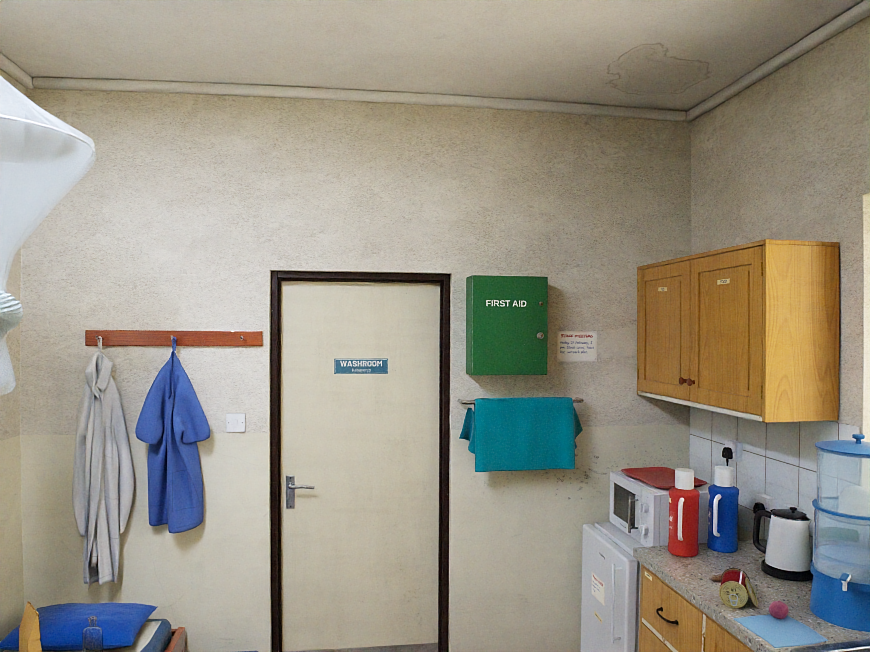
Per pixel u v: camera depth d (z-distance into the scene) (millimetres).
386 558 3048
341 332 3019
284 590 2976
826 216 2248
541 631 3049
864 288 2080
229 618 2832
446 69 2660
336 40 2387
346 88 2875
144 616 2568
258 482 2854
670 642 2240
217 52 2481
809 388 2158
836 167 2196
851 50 2112
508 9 2145
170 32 2301
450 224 2986
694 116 3074
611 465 3102
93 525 2606
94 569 2661
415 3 2109
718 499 2394
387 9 2150
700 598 2004
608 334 3101
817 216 2293
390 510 3052
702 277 2541
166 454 2726
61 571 2725
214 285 2827
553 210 3061
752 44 2367
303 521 2991
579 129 3081
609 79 2746
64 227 2732
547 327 2899
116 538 2683
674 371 2747
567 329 3070
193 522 2737
